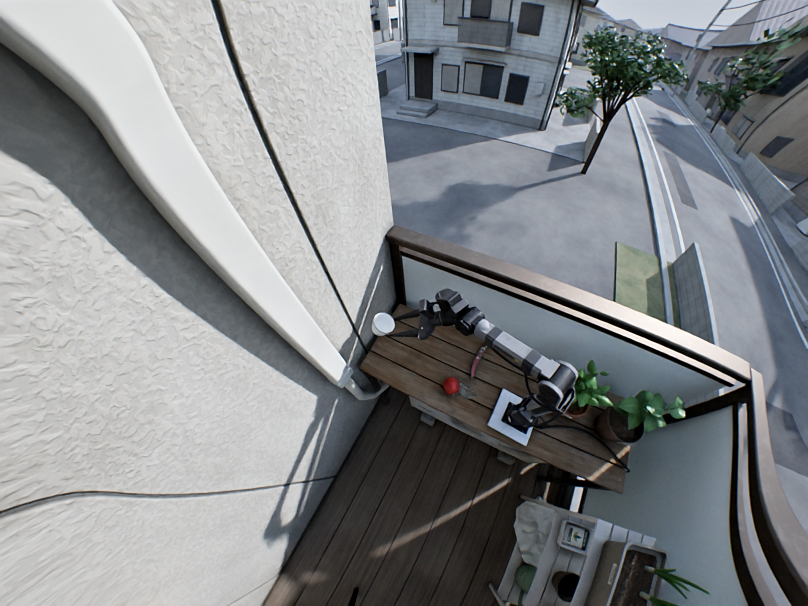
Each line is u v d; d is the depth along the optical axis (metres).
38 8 0.110
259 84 0.318
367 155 0.619
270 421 0.662
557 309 0.788
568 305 0.723
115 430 0.288
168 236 0.298
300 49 0.343
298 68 0.358
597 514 1.025
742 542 0.397
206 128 0.285
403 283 1.110
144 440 0.340
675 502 0.664
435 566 1.171
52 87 0.137
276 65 0.325
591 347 0.862
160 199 0.235
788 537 0.352
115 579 0.303
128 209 0.240
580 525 0.873
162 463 0.381
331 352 0.725
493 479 1.399
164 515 0.399
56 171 0.153
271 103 0.350
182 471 0.429
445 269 0.900
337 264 0.690
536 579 0.810
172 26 0.178
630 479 0.943
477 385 0.986
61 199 0.164
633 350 0.769
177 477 0.420
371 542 1.238
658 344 0.710
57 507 0.218
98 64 0.127
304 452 0.927
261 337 0.530
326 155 0.500
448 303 0.726
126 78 0.146
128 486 0.316
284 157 0.415
